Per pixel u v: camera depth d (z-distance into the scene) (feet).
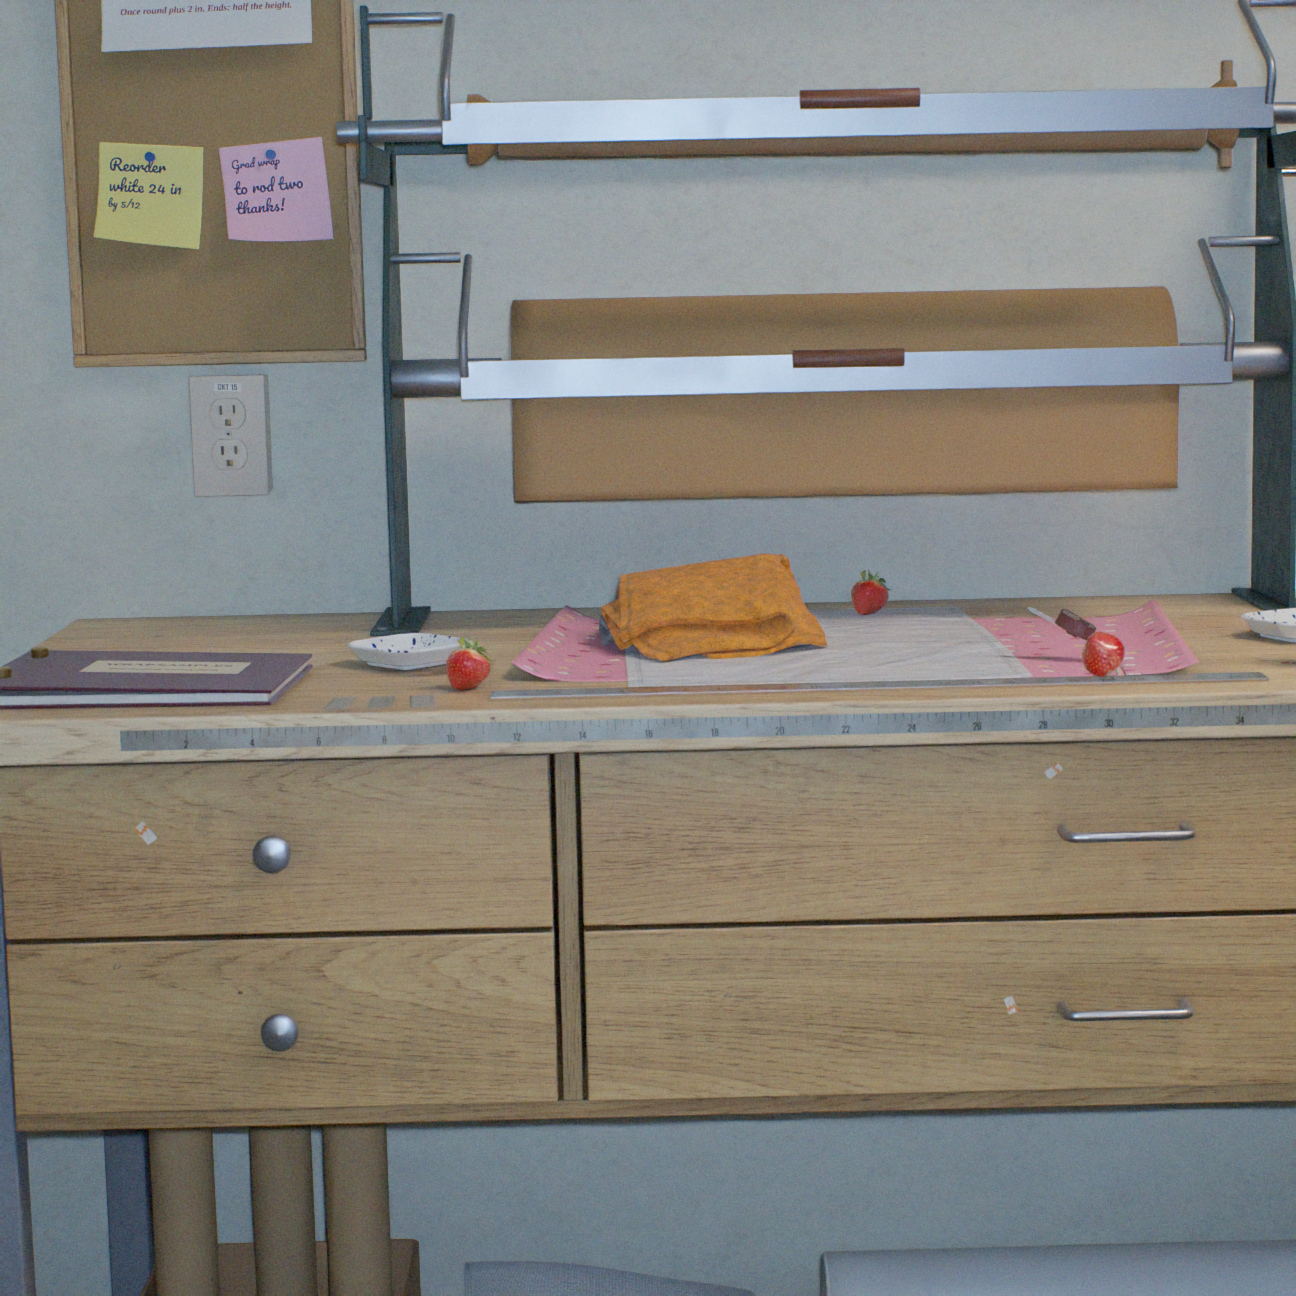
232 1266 8.369
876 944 6.763
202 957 6.743
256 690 6.723
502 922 6.740
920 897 6.746
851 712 6.613
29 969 6.741
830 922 6.787
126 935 6.732
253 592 8.514
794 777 6.696
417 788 6.686
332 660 7.480
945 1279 8.316
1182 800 6.719
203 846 6.701
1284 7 8.289
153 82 8.236
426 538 8.497
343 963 6.750
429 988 6.763
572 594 8.530
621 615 7.500
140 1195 8.635
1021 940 6.767
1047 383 7.754
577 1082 6.863
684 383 7.739
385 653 7.217
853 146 7.386
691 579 7.552
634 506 8.491
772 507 8.498
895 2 8.270
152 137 8.261
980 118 7.194
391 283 8.025
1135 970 6.782
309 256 8.321
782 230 8.369
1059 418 7.808
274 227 8.269
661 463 7.811
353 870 6.715
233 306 8.341
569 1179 8.818
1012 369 7.747
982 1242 8.870
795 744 6.623
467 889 6.727
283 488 8.467
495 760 6.679
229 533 8.485
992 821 6.720
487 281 8.379
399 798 6.689
